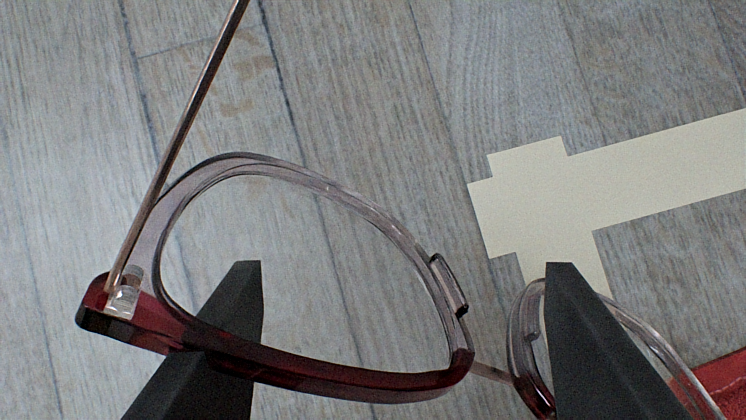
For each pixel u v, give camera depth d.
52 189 0.256
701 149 0.253
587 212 0.251
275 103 0.259
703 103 0.256
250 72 0.261
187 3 0.266
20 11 0.267
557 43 0.261
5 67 0.264
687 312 0.245
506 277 0.248
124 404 0.244
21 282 0.251
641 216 0.250
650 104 0.257
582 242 0.249
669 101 0.257
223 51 0.060
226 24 0.058
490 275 0.249
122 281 0.079
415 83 0.260
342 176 0.255
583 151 0.255
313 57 0.262
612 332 0.086
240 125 0.258
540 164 0.254
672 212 0.251
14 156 0.258
